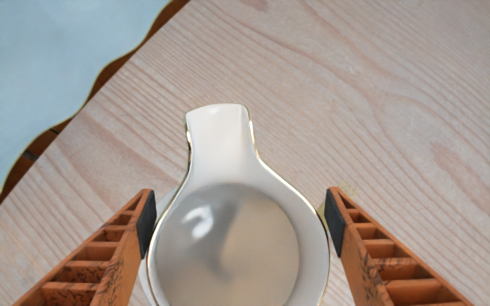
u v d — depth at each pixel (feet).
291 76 1.606
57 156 1.636
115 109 1.641
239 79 1.619
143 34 1.643
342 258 0.452
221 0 1.669
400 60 1.585
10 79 1.228
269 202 0.721
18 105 1.388
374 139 1.555
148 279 0.461
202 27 1.659
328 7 1.633
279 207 0.655
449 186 1.513
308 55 1.612
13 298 1.580
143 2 1.515
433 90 1.561
